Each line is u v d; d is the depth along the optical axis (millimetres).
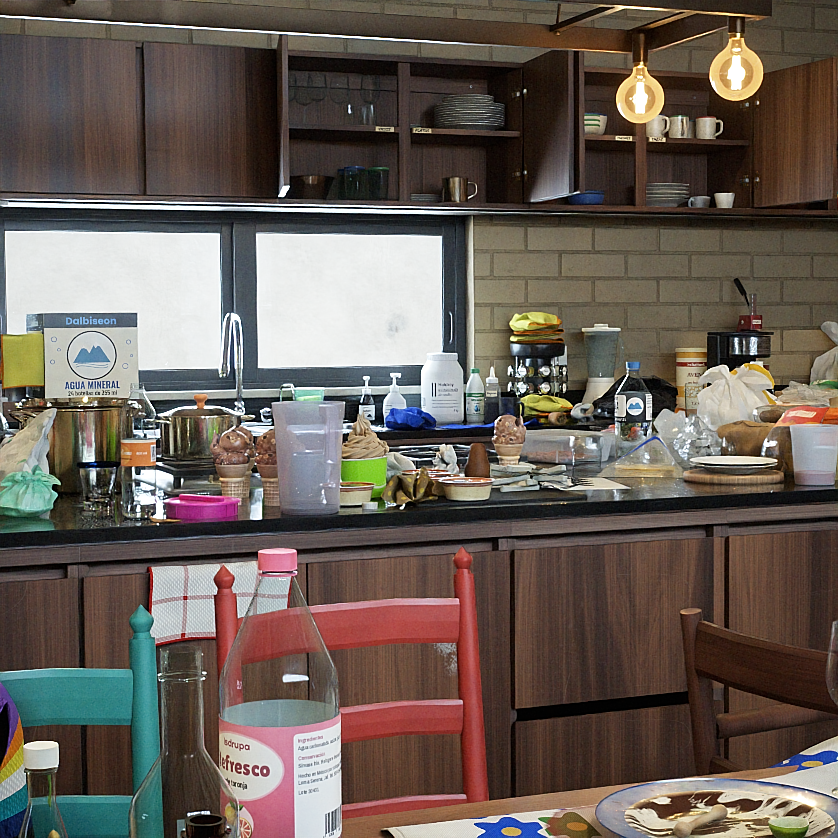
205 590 3092
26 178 5543
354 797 3239
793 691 2351
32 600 2989
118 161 5654
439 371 6203
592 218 6736
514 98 6279
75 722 1887
